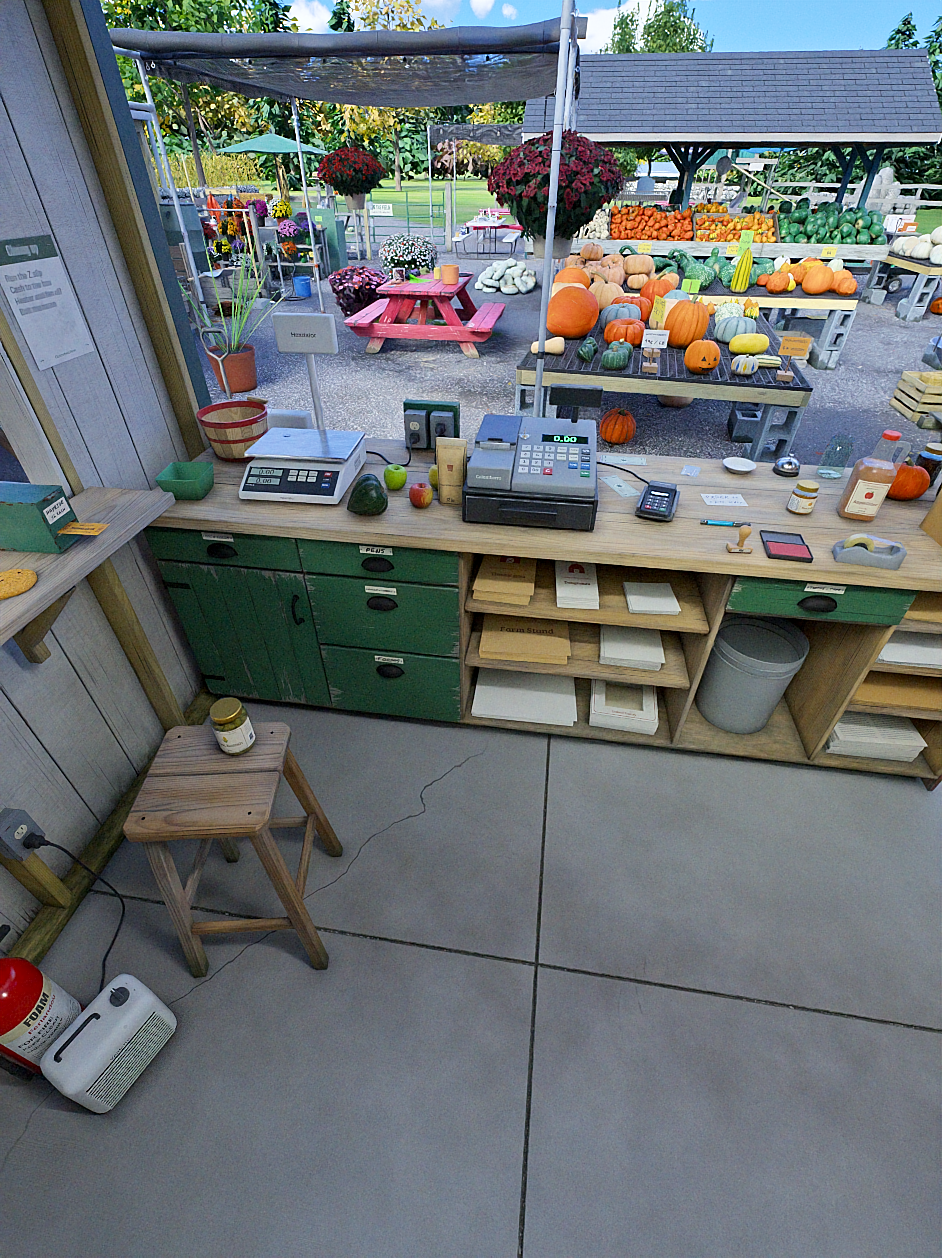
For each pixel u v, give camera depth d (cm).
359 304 778.4
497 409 519.8
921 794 200.9
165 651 209.4
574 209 328.4
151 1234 117.2
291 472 174.3
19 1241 116.4
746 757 212.6
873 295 929.6
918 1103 134.3
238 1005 149.3
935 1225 118.8
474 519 162.3
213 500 175.7
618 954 159.5
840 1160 126.5
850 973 156.0
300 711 230.1
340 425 487.0
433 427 197.6
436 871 178.0
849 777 206.4
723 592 163.0
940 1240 117.1
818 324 651.2
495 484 157.9
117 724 188.5
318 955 151.6
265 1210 120.0
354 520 166.2
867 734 197.6
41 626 134.5
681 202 995.6
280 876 130.7
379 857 181.5
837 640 187.6
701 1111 133.0
